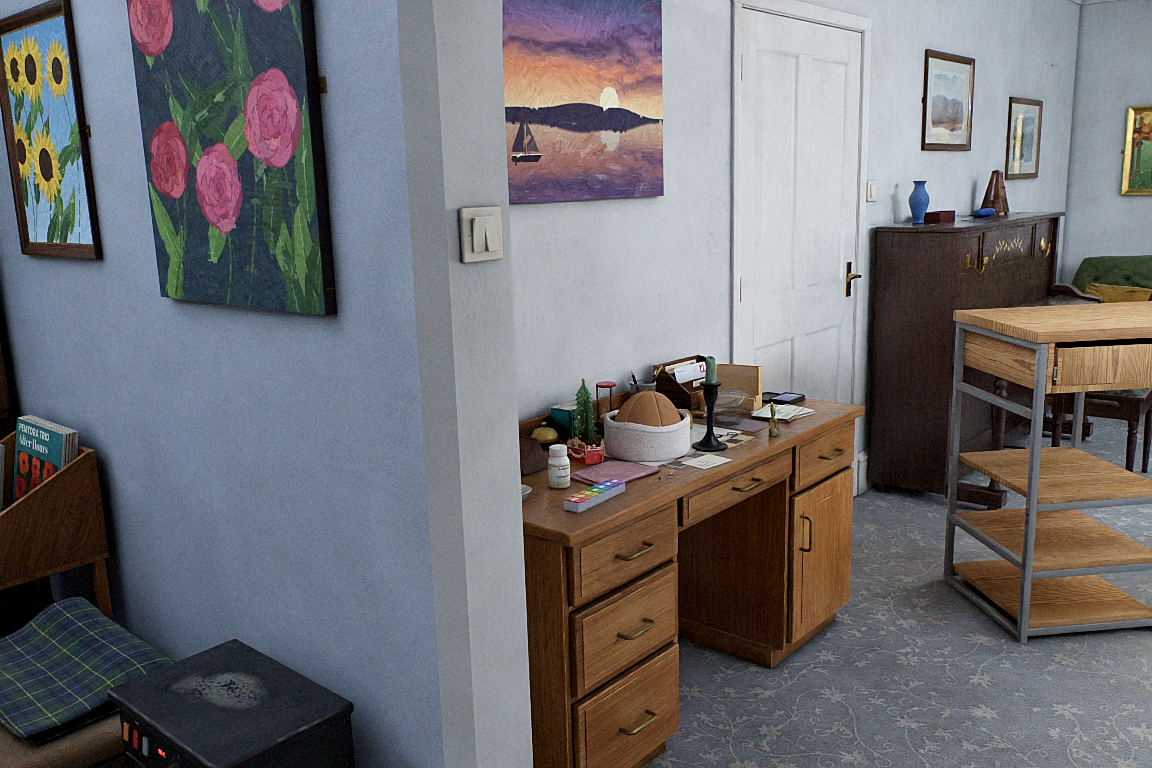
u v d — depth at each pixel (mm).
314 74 1576
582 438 2502
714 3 3171
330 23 1539
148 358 2182
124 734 1776
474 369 1579
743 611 2918
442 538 1602
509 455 1664
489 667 1687
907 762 2407
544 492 2255
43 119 2327
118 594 2546
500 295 1604
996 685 2753
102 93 2107
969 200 5130
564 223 2741
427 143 1472
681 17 3045
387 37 1454
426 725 1703
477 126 1524
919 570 3566
